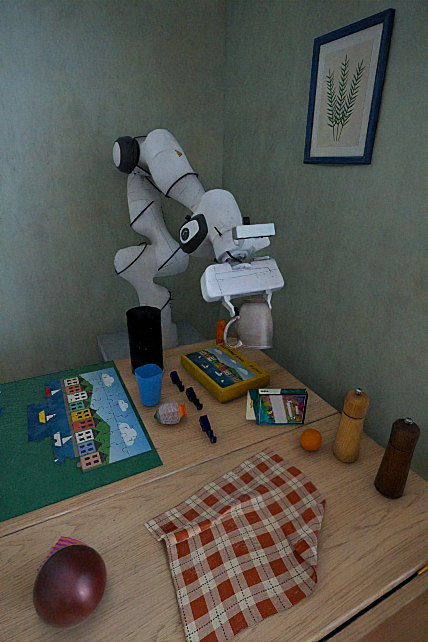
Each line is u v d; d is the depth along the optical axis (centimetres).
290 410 88.7
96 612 52.6
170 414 87.5
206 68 135.6
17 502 68.6
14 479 73.5
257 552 60.9
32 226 129.6
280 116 114.8
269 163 124.0
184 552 60.5
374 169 87.8
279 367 116.0
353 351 104.7
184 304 170.6
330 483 74.4
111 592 55.0
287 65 108.0
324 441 85.6
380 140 85.0
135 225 117.8
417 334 85.4
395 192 83.9
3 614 52.2
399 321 89.1
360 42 83.6
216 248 84.7
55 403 96.3
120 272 116.5
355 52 85.2
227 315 173.9
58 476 74.4
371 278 94.4
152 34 123.8
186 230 89.3
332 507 69.2
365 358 101.1
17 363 145.9
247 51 123.9
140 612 52.6
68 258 139.3
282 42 108.1
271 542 62.4
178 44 128.4
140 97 129.4
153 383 92.9
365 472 77.2
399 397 93.2
